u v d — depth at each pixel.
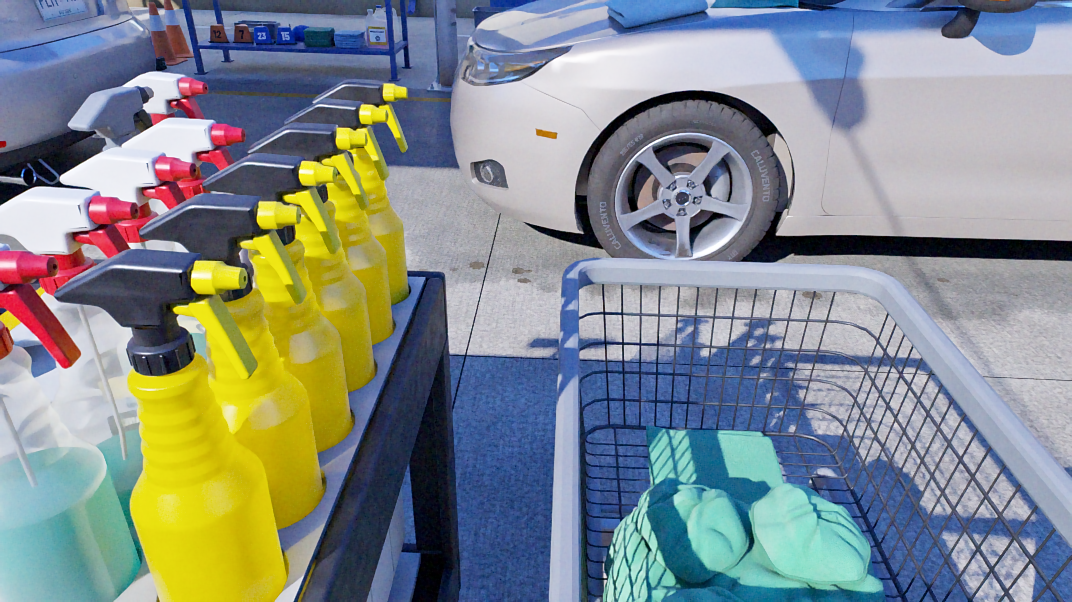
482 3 8.710
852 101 2.441
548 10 2.953
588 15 2.730
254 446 0.571
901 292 1.041
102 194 0.608
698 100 2.496
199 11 8.791
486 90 2.665
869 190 2.606
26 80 2.948
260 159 0.590
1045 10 2.334
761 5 2.500
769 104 2.438
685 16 2.501
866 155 2.533
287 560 0.585
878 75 2.398
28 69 2.956
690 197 2.636
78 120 0.744
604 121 2.506
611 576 0.906
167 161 0.595
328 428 0.696
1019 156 2.512
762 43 2.382
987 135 2.478
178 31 6.343
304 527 0.613
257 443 0.570
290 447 0.591
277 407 0.576
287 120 0.767
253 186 0.597
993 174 2.558
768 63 2.394
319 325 0.668
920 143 2.504
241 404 0.564
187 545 0.487
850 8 2.423
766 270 1.108
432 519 1.253
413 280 1.010
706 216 2.770
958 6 2.351
